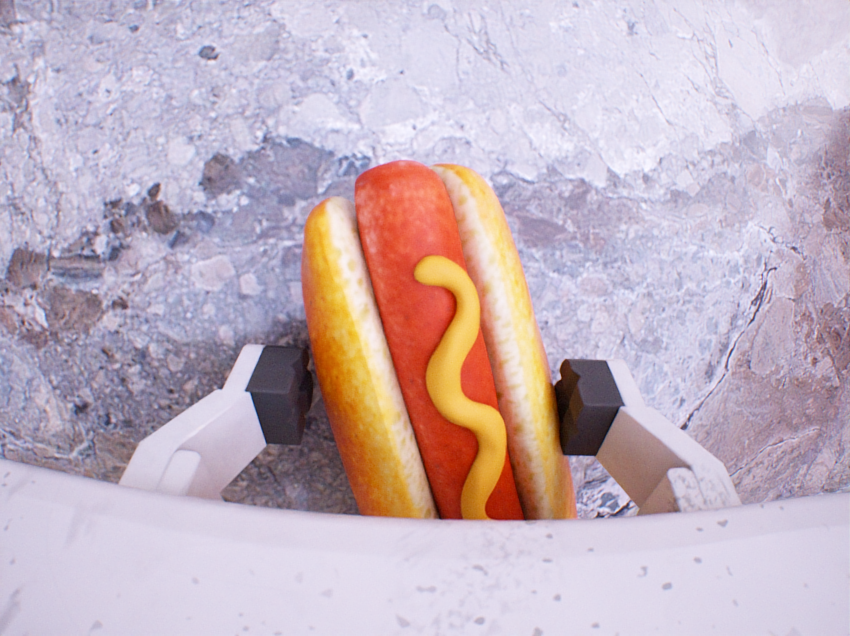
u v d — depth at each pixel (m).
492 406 0.092
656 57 0.133
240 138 0.114
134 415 0.120
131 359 0.117
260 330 0.123
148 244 0.114
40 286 0.109
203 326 0.120
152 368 0.119
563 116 0.130
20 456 0.114
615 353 0.146
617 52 0.130
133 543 0.051
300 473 0.132
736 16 0.137
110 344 0.116
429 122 0.123
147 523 0.054
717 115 0.141
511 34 0.123
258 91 0.113
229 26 0.108
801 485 0.183
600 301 0.142
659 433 0.081
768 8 0.139
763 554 0.051
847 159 0.158
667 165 0.139
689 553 0.052
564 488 0.102
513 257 0.091
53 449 0.116
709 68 0.137
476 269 0.088
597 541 0.055
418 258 0.079
